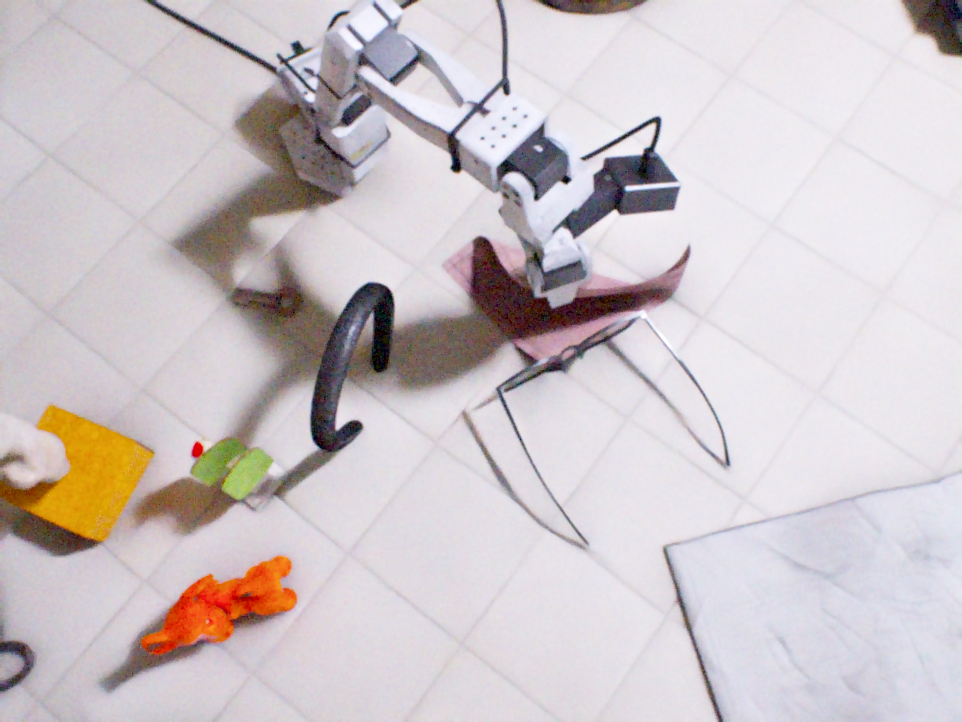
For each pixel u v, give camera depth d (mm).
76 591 707
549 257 596
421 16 881
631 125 839
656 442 742
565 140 547
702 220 807
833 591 694
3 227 810
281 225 809
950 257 794
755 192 816
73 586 708
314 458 740
